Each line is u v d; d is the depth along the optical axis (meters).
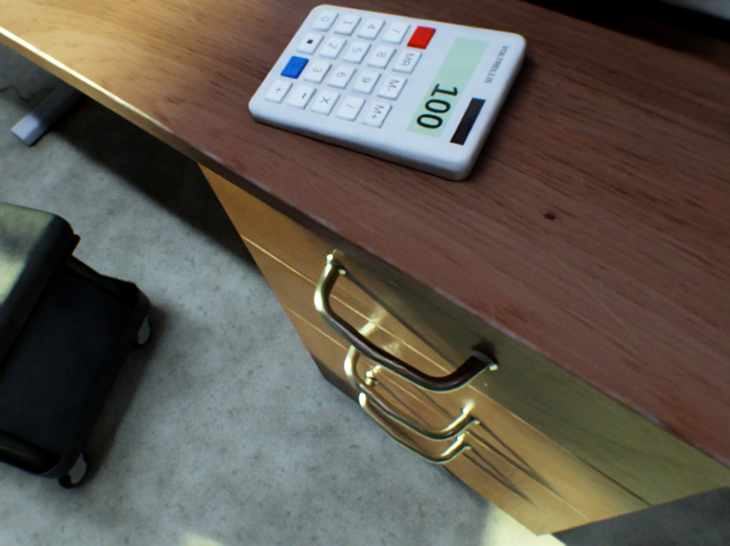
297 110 0.355
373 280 0.418
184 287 1.210
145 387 1.124
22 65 1.649
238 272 1.202
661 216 0.295
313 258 0.475
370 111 0.338
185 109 0.394
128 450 1.072
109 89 0.417
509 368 0.378
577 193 0.310
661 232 0.291
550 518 0.684
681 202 0.296
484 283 0.297
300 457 1.008
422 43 0.354
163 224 1.296
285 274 0.586
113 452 1.076
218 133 0.378
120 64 0.428
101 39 0.445
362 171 0.343
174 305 1.195
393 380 0.650
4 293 0.793
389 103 0.340
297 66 0.370
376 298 0.448
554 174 0.318
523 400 0.410
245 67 0.401
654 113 0.323
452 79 0.337
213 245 1.245
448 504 0.931
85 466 1.052
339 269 0.439
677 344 0.266
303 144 0.360
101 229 1.323
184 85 0.405
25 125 1.472
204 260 1.232
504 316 0.287
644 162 0.311
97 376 1.052
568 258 0.294
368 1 0.408
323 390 1.055
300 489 0.984
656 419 0.253
